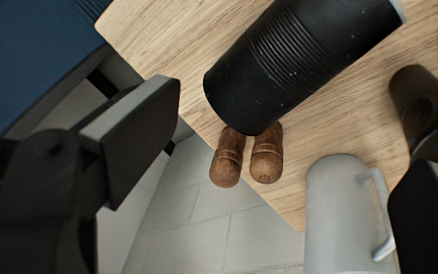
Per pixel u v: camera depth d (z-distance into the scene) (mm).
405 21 192
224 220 821
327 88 341
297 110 374
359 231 297
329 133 389
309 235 346
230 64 262
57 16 685
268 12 235
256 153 346
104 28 342
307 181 433
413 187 66
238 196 860
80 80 1095
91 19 789
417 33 263
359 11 183
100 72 1309
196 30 323
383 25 189
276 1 232
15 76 532
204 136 443
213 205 915
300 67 226
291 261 566
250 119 276
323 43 207
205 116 414
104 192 56
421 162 66
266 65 236
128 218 1131
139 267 934
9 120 491
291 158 439
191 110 412
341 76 325
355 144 393
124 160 58
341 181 365
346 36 198
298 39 213
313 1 196
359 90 332
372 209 326
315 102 359
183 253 834
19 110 517
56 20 678
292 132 402
